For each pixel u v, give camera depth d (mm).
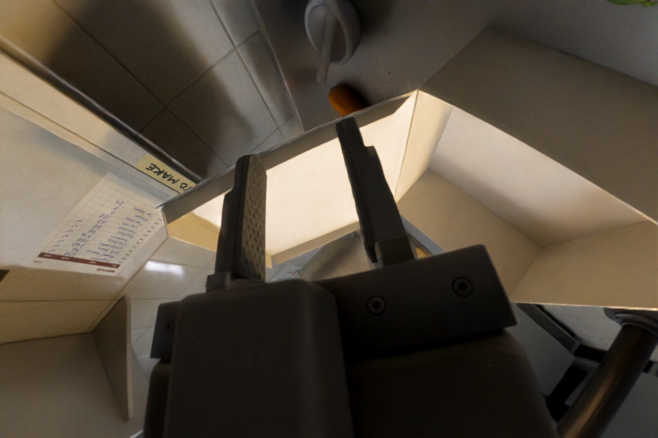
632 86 117
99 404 341
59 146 205
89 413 318
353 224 410
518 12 145
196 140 356
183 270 565
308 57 373
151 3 194
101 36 184
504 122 133
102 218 296
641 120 109
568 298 199
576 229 242
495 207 344
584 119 119
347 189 281
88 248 306
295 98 426
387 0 217
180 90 281
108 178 269
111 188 281
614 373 292
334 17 255
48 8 146
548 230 282
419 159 316
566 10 123
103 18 176
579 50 133
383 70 310
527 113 131
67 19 159
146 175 220
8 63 100
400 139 217
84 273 325
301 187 241
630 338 304
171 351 60
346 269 553
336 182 256
